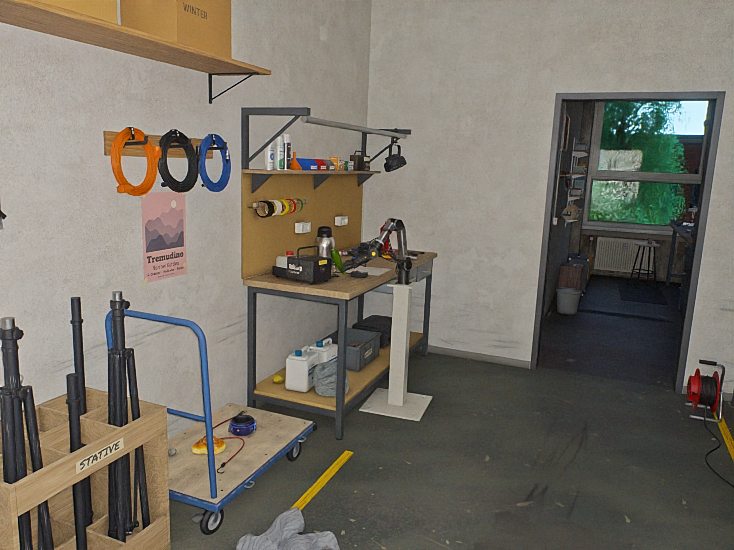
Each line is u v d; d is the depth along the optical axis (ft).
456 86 14.946
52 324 7.411
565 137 19.966
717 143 12.901
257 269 11.625
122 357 7.006
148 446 7.553
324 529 8.296
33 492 5.710
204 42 8.024
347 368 12.926
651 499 9.385
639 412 12.787
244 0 10.378
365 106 15.812
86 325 7.908
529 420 12.162
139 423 6.972
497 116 14.666
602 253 29.170
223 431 9.736
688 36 12.826
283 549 7.711
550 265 20.207
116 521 7.454
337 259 11.104
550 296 21.709
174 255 9.382
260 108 10.457
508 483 9.697
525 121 14.424
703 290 13.476
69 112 7.314
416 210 15.875
